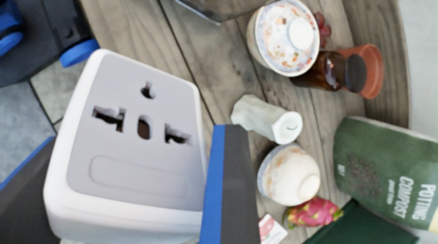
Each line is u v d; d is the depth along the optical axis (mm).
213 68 342
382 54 412
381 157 381
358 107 527
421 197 311
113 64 61
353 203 740
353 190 497
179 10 298
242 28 346
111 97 54
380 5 348
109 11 256
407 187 332
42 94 869
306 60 320
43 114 892
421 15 292
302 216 452
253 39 293
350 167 473
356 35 449
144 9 276
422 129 413
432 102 360
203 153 63
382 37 389
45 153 55
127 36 277
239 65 359
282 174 358
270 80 391
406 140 348
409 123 425
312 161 370
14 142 833
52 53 726
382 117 497
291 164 359
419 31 316
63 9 682
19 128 837
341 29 443
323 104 463
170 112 65
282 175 357
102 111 51
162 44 300
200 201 52
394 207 378
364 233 603
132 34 279
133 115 55
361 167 439
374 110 513
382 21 366
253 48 304
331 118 485
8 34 503
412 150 326
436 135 378
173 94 70
